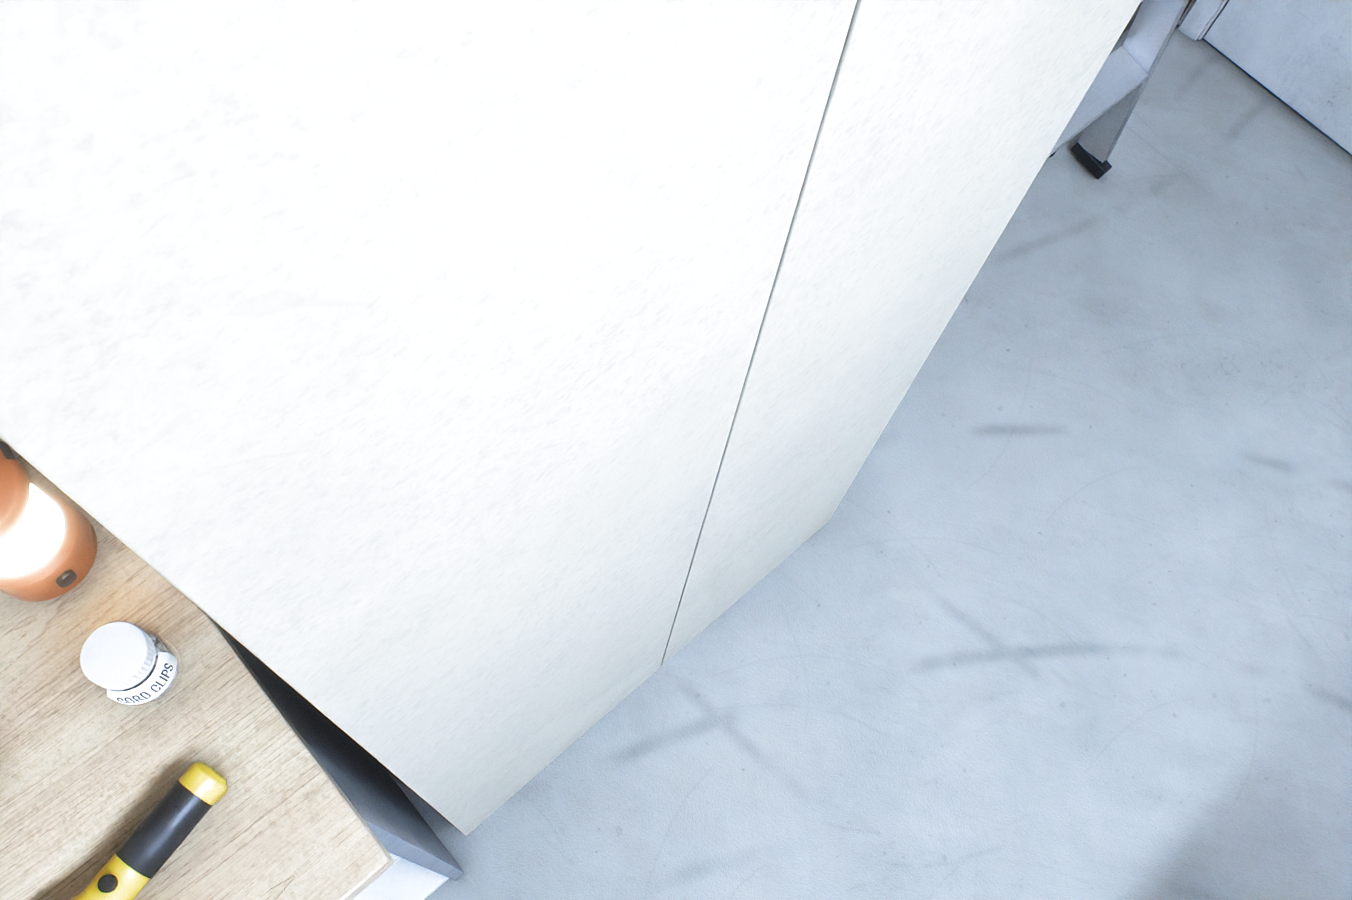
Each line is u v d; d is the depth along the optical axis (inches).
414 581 26.52
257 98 11.85
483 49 13.85
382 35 12.45
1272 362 87.35
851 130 24.68
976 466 81.40
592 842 68.56
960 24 24.54
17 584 35.08
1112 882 70.25
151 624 36.75
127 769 34.86
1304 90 96.22
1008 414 83.41
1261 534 81.13
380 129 13.60
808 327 34.52
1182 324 88.09
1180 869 70.94
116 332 12.99
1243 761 74.15
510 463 25.17
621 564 40.81
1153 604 78.17
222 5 10.67
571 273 20.20
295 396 16.75
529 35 14.28
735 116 20.14
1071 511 80.57
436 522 24.67
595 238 19.83
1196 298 89.23
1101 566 79.01
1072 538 79.71
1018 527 79.70
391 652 29.35
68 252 11.60
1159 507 81.32
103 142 10.88
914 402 83.13
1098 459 82.50
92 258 11.89
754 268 26.96
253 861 34.10
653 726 71.75
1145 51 81.72
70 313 12.26
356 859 34.37
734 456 40.65
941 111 28.06
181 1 10.32
